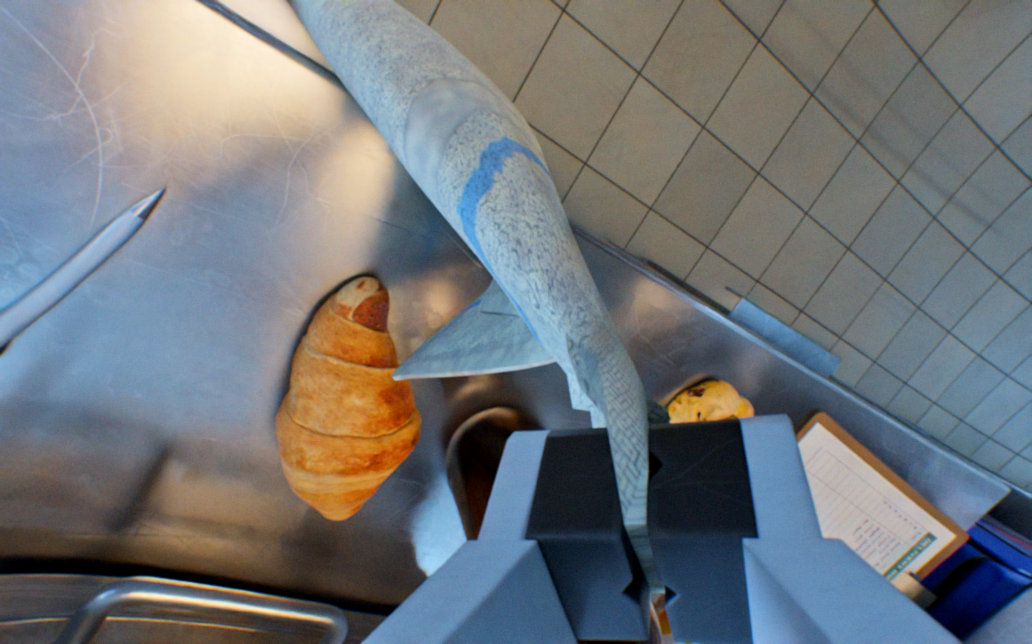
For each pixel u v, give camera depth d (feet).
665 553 0.175
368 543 1.211
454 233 0.976
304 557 1.176
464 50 3.444
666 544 0.173
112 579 1.007
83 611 0.836
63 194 0.788
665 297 1.171
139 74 0.756
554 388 1.185
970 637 2.072
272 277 0.917
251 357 0.962
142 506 1.019
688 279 4.681
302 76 0.811
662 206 4.313
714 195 4.411
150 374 0.924
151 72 0.758
